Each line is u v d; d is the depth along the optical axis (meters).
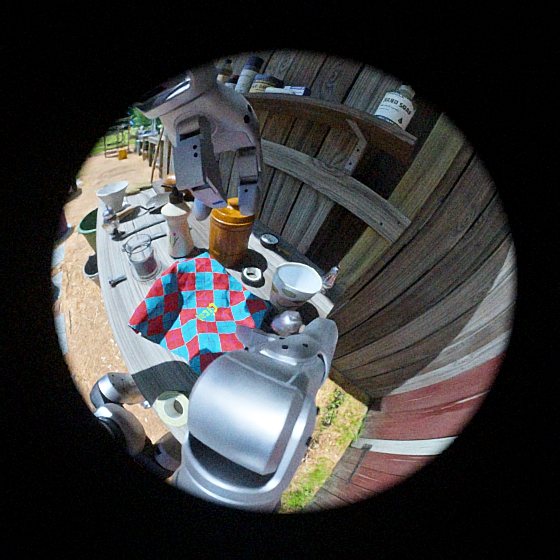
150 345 0.196
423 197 0.279
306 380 0.059
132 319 0.160
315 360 0.101
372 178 0.459
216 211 0.270
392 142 0.191
